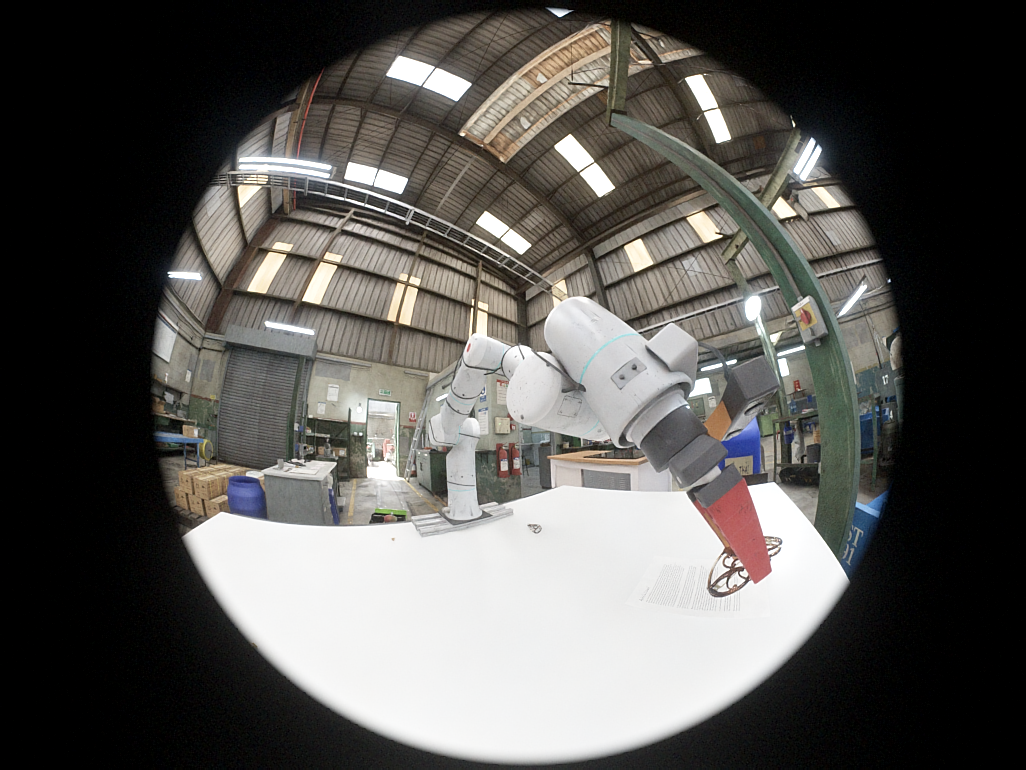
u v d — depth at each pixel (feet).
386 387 15.990
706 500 0.268
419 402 17.997
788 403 12.065
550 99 7.715
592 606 0.838
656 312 17.481
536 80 5.437
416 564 1.287
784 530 0.614
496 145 13.390
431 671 0.295
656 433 0.475
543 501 3.383
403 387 17.144
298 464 3.905
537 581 1.197
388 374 16.309
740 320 11.329
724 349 16.703
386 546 1.464
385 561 1.203
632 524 1.990
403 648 0.390
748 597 0.340
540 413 0.789
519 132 11.890
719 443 0.296
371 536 1.575
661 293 17.109
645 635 0.477
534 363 0.887
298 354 9.765
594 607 0.824
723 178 1.339
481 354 1.885
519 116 9.903
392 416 26.399
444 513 2.446
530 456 24.496
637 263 19.141
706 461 0.297
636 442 0.549
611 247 21.087
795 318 1.070
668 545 1.335
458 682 0.265
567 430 0.950
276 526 0.867
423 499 10.111
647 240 18.103
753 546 0.172
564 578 1.208
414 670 0.268
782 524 0.695
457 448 2.623
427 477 11.561
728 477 0.257
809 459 3.383
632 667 0.293
